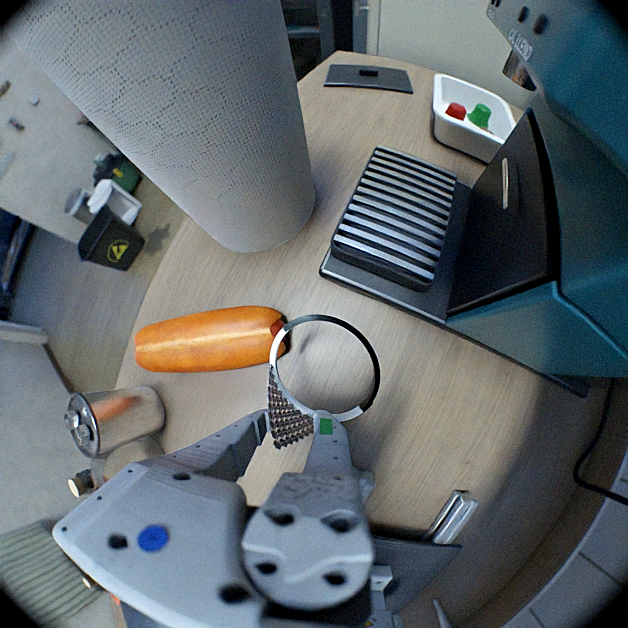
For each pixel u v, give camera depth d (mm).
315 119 221
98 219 1004
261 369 175
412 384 160
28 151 579
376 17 188
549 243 58
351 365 168
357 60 251
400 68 238
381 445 154
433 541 113
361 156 202
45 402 836
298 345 175
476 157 188
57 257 1518
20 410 588
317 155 208
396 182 155
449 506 128
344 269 169
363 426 159
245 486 157
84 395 107
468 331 136
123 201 1250
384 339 169
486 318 102
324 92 233
